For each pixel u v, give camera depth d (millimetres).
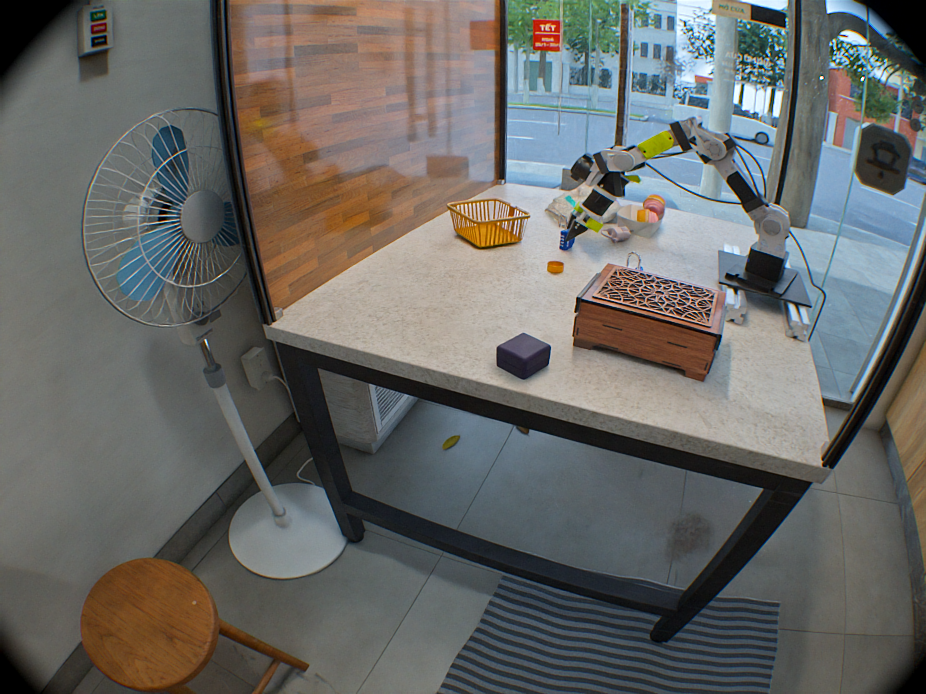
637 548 1252
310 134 780
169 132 601
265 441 1488
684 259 1076
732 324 826
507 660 984
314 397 947
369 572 1207
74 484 826
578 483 1469
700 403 643
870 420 1557
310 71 710
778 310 878
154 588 678
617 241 1156
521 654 997
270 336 845
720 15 1042
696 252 1119
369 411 1463
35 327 687
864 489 1321
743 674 866
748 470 593
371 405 1461
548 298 897
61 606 760
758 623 985
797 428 589
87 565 856
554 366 720
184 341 853
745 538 668
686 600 837
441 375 718
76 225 720
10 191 546
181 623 629
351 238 999
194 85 852
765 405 634
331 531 1290
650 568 1191
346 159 896
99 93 638
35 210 616
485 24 1171
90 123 654
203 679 876
